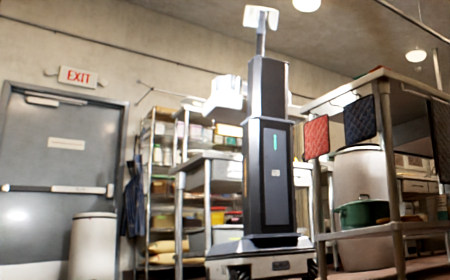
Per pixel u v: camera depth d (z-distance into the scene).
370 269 2.767
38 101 3.369
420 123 2.239
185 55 4.736
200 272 4.293
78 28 3.732
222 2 4.606
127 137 3.953
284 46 5.921
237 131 3.103
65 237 3.359
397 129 2.332
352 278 2.139
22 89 3.286
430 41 6.462
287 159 2.148
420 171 8.579
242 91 2.318
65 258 3.322
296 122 2.496
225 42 5.288
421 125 2.233
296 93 6.184
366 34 5.968
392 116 2.176
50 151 3.406
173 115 2.870
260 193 1.974
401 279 1.499
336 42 6.064
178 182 2.531
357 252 2.769
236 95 2.138
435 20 5.847
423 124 2.226
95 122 3.786
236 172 2.621
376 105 1.978
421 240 7.332
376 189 2.899
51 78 3.456
